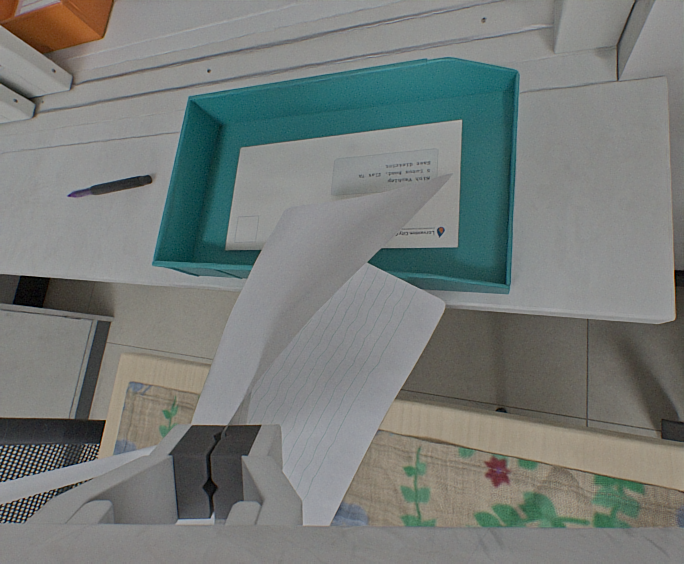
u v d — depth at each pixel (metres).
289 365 0.273
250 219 0.371
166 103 0.463
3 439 0.369
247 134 0.398
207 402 0.215
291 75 0.402
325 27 0.400
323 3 0.408
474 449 0.220
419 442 0.228
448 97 0.326
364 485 0.235
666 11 0.231
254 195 0.375
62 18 0.509
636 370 0.801
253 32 0.436
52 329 1.169
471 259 0.291
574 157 0.286
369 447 0.239
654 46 0.256
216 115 0.397
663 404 0.774
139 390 0.313
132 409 0.311
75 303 1.447
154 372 0.312
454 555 0.054
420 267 0.303
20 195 0.529
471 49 0.335
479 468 0.216
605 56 0.294
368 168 0.337
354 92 0.334
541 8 0.320
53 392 1.181
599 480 0.196
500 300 0.283
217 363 0.227
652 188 0.264
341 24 0.393
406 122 0.335
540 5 0.321
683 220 0.514
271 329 0.159
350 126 0.355
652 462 0.191
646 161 0.269
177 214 0.366
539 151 0.296
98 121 0.503
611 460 0.197
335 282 0.144
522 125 0.305
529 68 0.313
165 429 0.296
